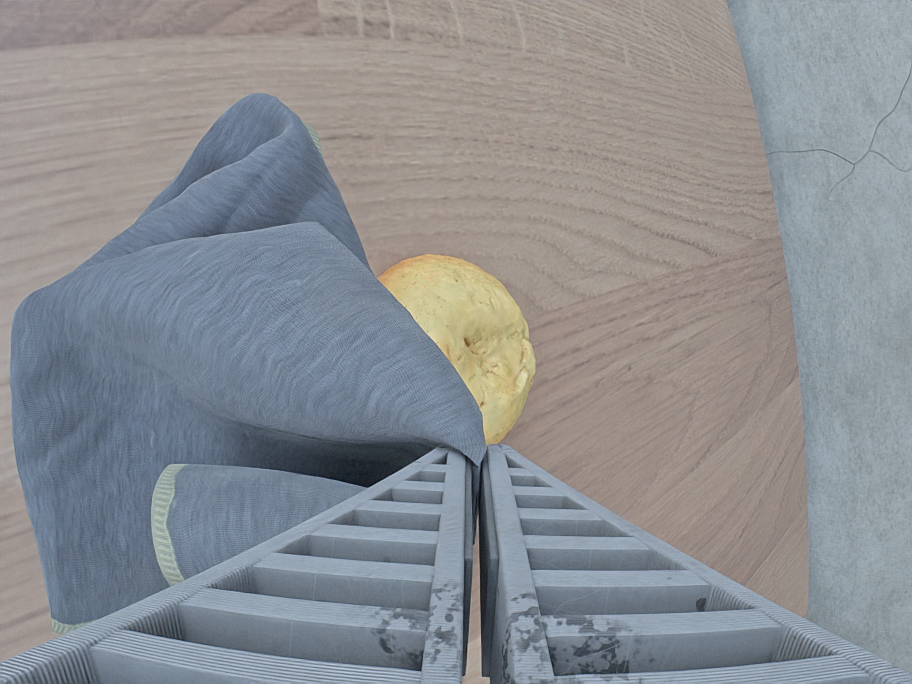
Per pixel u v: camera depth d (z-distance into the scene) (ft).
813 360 1.672
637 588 0.182
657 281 1.055
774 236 1.441
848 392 1.606
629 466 0.987
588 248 0.929
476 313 0.658
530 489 0.277
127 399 0.481
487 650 0.213
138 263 0.414
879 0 1.206
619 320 0.976
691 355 1.128
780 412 1.432
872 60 1.277
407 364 0.346
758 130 1.422
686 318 1.119
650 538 0.220
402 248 0.706
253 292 0.390
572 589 0.183
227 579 0.174
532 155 0.854
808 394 1.712
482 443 0.322
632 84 1.037
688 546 1.119
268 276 0.395
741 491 1.276
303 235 0.441
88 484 0.459
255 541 0.344
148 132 0.518
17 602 0.428
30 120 0.445
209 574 0.173
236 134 0.556
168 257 0.418
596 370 0.933
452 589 0.177
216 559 0.344
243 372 0.385
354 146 0.666
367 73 0.678
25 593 0.433
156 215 0.486
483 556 0.254
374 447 0.522
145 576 0.499
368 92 0.678
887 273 1.427
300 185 0.534
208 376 0.401
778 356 1.427
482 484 0.307
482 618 0.231
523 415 0.827
